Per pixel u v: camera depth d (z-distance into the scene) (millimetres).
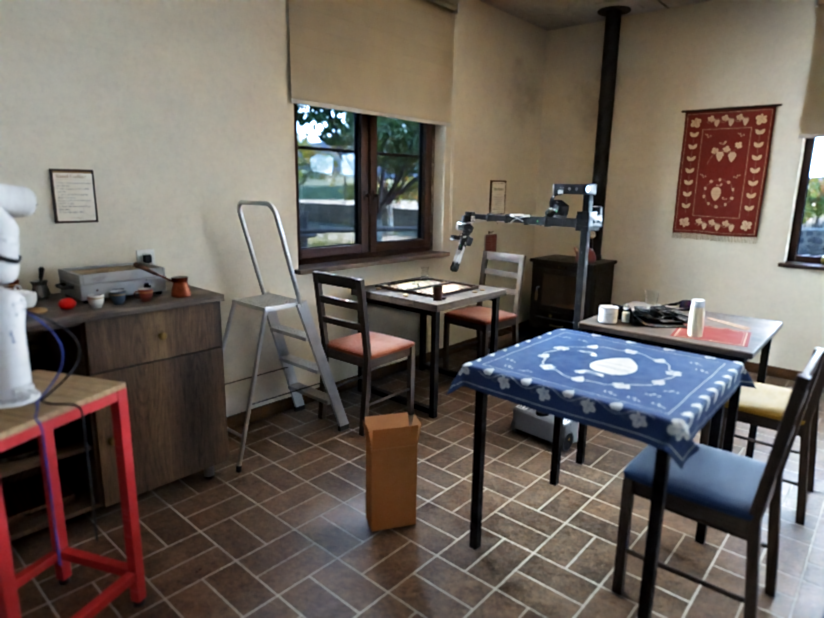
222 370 2529
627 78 4674
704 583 1746
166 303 2271
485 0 4284
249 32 2915
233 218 3007
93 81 2410
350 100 3463
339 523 2315
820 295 4011
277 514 2371
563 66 5025
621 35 4656
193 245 2861
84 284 2195
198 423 2478
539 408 1827
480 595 1920
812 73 3844
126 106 2524
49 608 1827
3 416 1441
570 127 5065
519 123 4967
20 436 1394
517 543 2206
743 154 4188
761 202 4149
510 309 5337
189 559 2077
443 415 3432
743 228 4258
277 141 3139
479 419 2050
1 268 1460
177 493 2518
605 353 2187
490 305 5061
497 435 3167
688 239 4542
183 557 2088
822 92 3821
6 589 1389
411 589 1943
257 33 2949
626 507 1866
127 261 2628
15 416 1442
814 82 3843
